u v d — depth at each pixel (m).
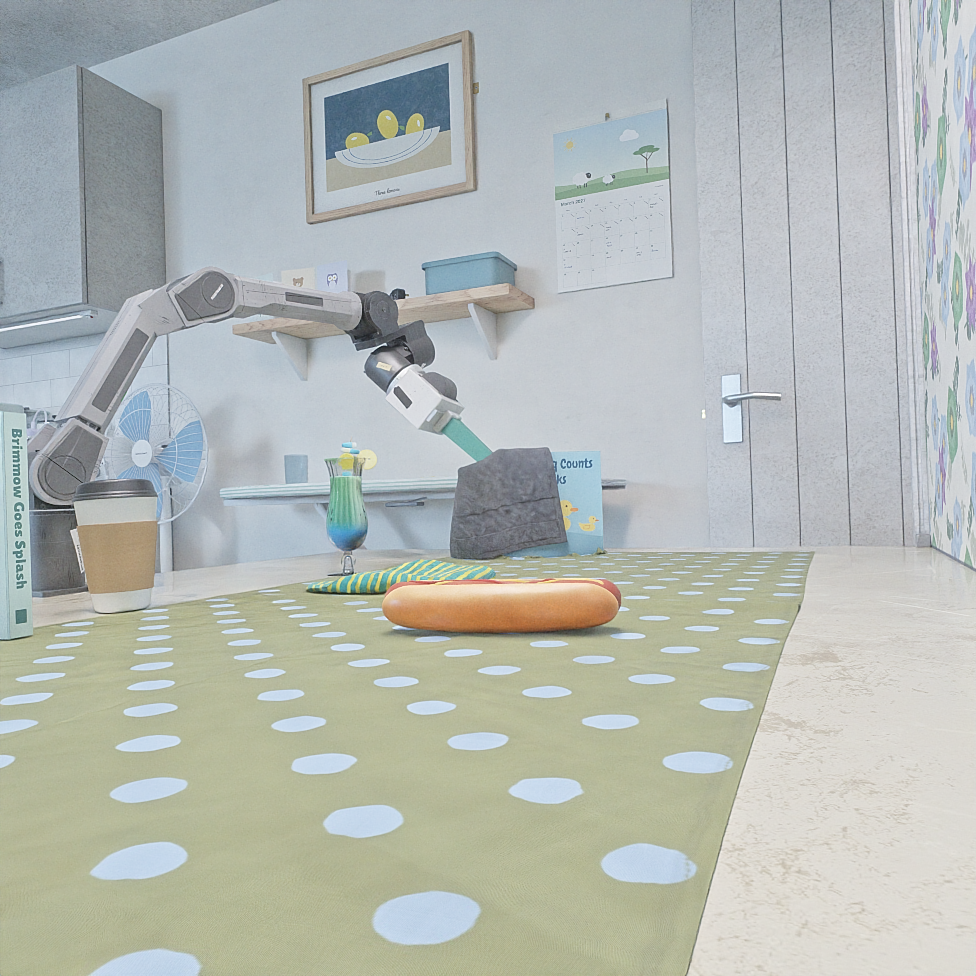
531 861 0.183
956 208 0.817
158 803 0.227
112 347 0.906
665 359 2.039
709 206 1.812
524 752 0.262
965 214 0.767
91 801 0.230
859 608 0.565
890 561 0.929
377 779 0.241
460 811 0.214
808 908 0.160
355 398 2.420
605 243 2.094
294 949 0.149
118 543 0.660
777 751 0.258
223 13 2.592
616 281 2.083
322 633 0.522
